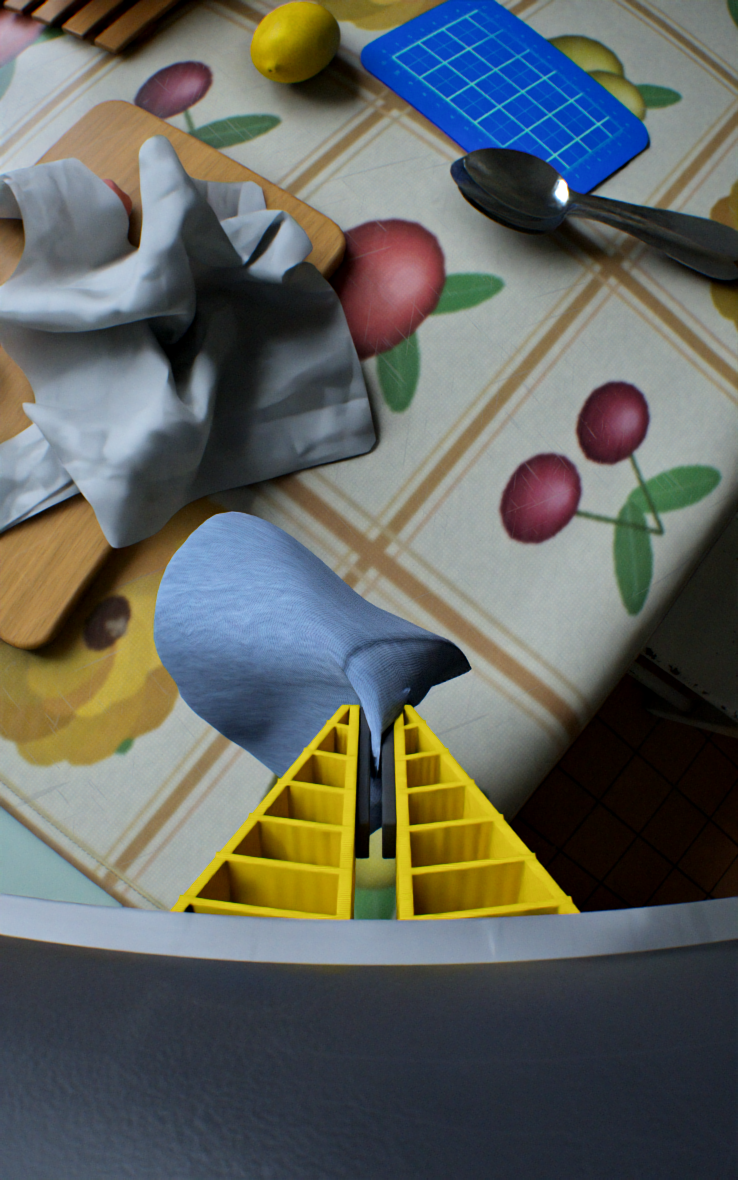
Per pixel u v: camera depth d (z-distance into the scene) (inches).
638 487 17.93
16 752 16.38
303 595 6.15
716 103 18.78
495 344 17.73
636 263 18.21
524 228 17.36
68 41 16.82
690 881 48.89
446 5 17.84
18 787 16.36
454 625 17.45
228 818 16.83
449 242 17.70
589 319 18.01
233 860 3.88
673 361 18.21
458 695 17.38
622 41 18.52
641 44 18.59
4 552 15.84
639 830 48.55
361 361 17.40
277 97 17.37
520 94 17.95
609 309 18.08
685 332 18.28
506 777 17.40
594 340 18.00
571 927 2.40
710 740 49.23
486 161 16.09
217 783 16.83
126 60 16.99
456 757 17.23
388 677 5.49
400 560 17.37
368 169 17.55
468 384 17.64
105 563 16.43
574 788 48.14
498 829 4.13
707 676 31.04
